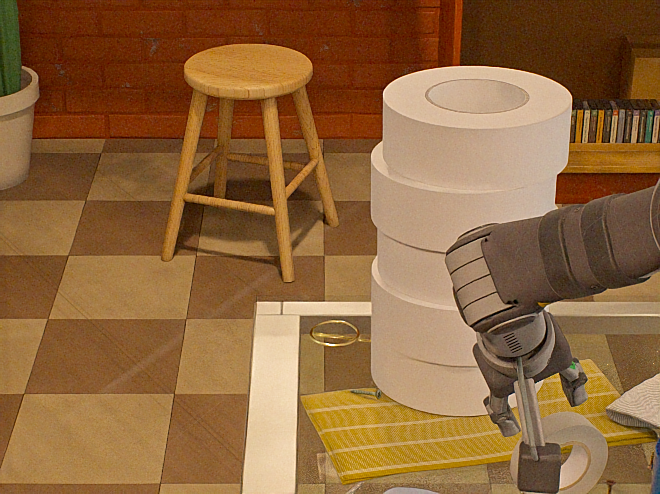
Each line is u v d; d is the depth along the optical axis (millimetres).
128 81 4088
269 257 3544
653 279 3453
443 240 1158
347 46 4045
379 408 1243
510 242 766
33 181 3918
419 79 1225
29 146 3891
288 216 3739
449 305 1188
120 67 4069
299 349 1349
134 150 4100
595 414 1235
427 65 4072
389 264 1214
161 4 3989
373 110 4130
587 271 736
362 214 3751
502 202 1145
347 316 1404
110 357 3140
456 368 1210
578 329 1412
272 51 3490
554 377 1286
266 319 1395
